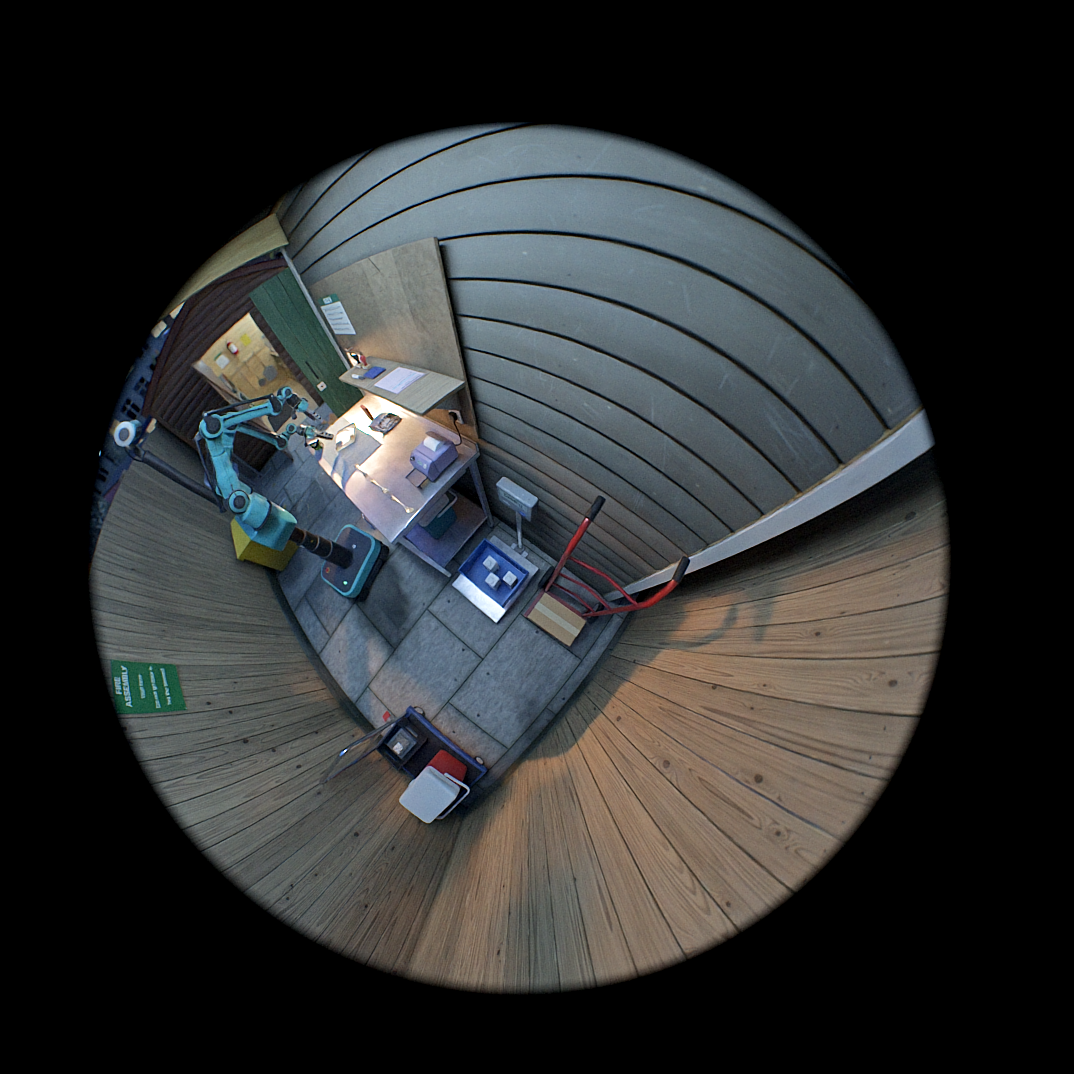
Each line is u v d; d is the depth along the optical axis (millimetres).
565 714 1369
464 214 182
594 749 810
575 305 321
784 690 283
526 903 267
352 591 1563
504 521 1893
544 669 1604
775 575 497
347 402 1497
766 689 333
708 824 212
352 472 1077
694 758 389
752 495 389
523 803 837
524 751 1406
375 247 286
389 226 215
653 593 1468
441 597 1774
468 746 1433
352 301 518
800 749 166
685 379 321
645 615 1368
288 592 1801
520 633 1685
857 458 134
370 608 1753
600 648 1633
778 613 421
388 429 1148
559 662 1615
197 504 1085
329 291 483
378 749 1168
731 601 665
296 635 1550
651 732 613
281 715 846
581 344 406
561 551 1593
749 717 331
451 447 971
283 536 910
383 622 1719
